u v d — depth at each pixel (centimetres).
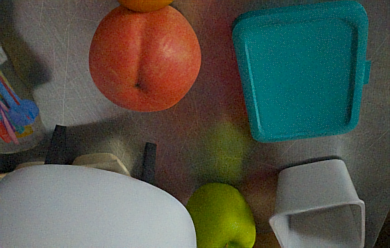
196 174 48.0
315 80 34.4
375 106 37.5
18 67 35.6
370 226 58.5
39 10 30.6
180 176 48.6
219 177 48.3
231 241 44.9
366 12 29.3
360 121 39.3
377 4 28.6
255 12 29.9
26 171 11.6
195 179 48.9
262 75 34.3
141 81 26.5
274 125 39.3
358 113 37.2
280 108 37.4
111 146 44.5
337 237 51.2
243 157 44.9
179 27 26.4
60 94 38.3
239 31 30.6
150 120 40.7
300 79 34.4
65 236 9.9
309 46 31.5
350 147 42.8
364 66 32.6
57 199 10.6
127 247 10.3
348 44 31.0
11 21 31.4
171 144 43.7
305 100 36.4
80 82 36.9
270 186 49.5
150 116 40.3
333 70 33.3
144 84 26.6
